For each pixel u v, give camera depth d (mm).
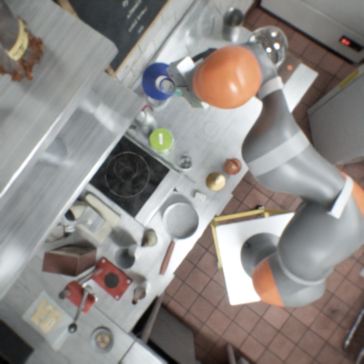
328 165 581
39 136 510
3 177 510
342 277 2042
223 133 1317
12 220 808
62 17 525
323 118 1908
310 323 2038
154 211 1258
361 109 1483
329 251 546
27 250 796
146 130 1268
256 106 1312
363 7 1692
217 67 544
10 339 1287
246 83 548
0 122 520
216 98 579
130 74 1204
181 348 1753
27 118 515
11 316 1349
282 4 2066
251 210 2147
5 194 516
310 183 573
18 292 1355
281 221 1323
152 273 1297
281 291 840
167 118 1351
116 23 883
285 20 2185
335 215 559
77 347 1304
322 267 569
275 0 2075
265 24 2258
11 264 797
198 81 616
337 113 1723
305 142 571
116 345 1286
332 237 548
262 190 2151
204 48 1361
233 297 1317
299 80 1301
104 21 830
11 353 1228
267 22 2257
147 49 1194
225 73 538
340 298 2031
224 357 2079
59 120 515
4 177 510
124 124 797
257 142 574
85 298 945
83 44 516
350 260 2046
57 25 525
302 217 588
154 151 1344
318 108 1988
